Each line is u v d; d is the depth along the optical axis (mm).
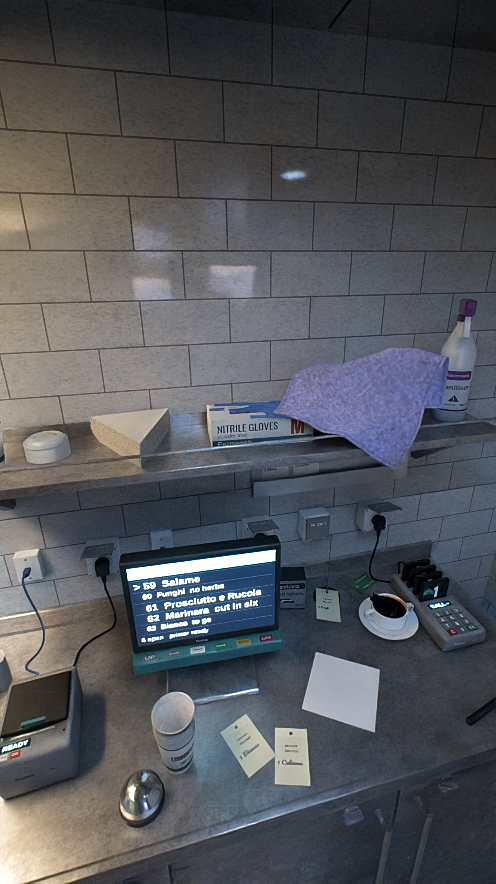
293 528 1299
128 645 1132
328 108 905
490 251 1121
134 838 744
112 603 1152
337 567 1384
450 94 955
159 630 966
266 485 1195
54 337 937
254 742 893
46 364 954
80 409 1009
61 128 807
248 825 756
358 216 1003
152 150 855
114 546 1115
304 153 925
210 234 939
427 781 889
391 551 1418
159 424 957
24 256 868
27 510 1068
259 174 919
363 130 938
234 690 992
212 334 1021
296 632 1167
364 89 909
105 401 1016
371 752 874
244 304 1013
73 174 837
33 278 886
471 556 1551
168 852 725
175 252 934
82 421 1020
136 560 892
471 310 975
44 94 782
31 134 799
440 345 1189
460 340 1023
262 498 1231
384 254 1053
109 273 918
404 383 944
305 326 1071
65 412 1003
